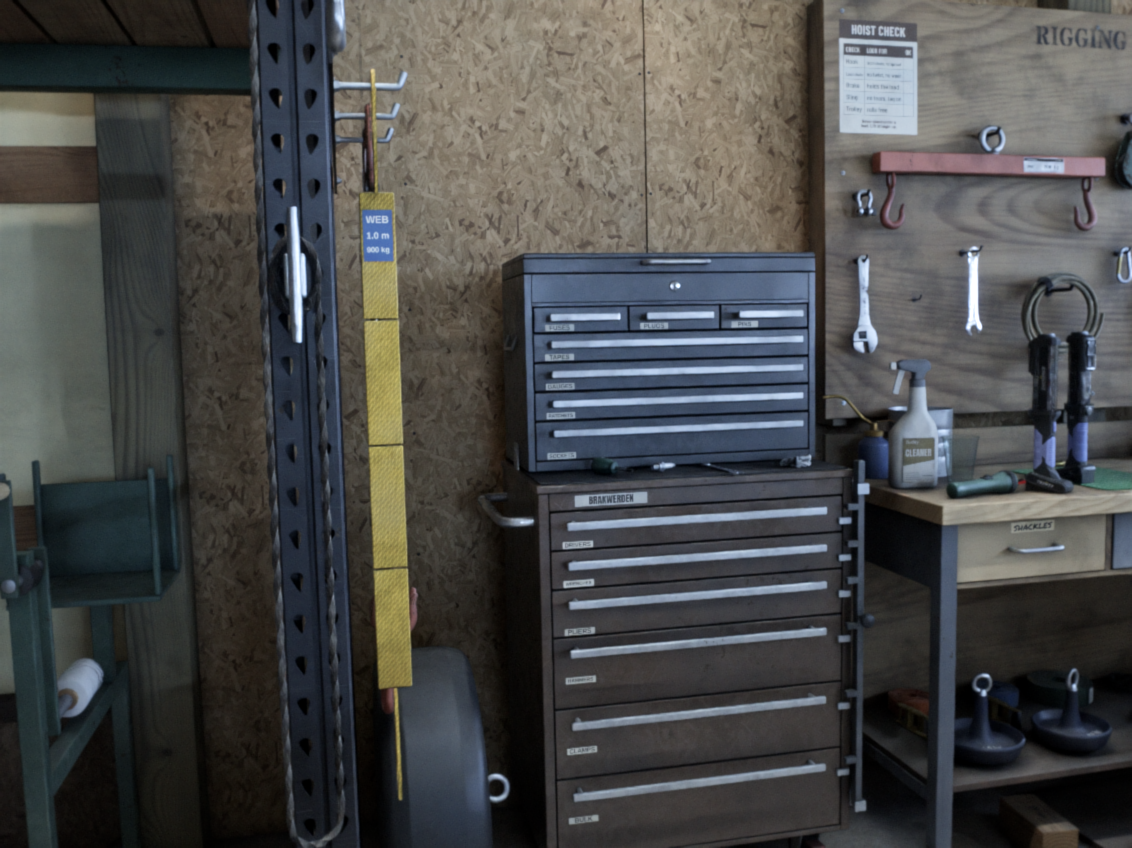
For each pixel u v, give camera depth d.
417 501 2.556
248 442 2.457
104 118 2.211
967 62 2.610
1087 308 2.689
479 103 2.508
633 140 2.598
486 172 2.525
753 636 2.104
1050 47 2.659
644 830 2.131
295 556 1.201
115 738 2.263
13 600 1.609
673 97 2.611
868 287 2.602
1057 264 2.715
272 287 1.148
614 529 2.063
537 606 2.077
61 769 1.732
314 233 1.515
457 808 1.806
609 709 2.092
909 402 2.338
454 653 2.067
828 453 2.616
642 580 2.084
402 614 1.453
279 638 1.157
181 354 2.403
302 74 1.158
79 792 2.452
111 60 2.055
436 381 2.542
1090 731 2.361
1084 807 2.534
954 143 2.621
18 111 2.300
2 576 1.560
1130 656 2.857
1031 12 2.638
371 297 1.407
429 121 2.485
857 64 2.545
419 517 2.560
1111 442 2.798
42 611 1.719
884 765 2.405
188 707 2.353
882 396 2.635
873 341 2.572
